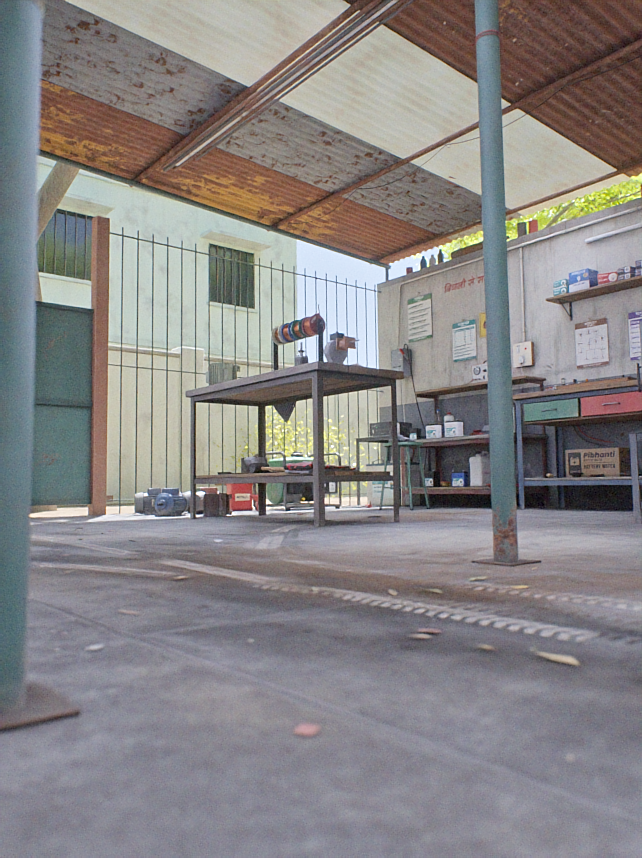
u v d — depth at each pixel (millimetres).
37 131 681
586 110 4422
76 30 3838
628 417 4646
